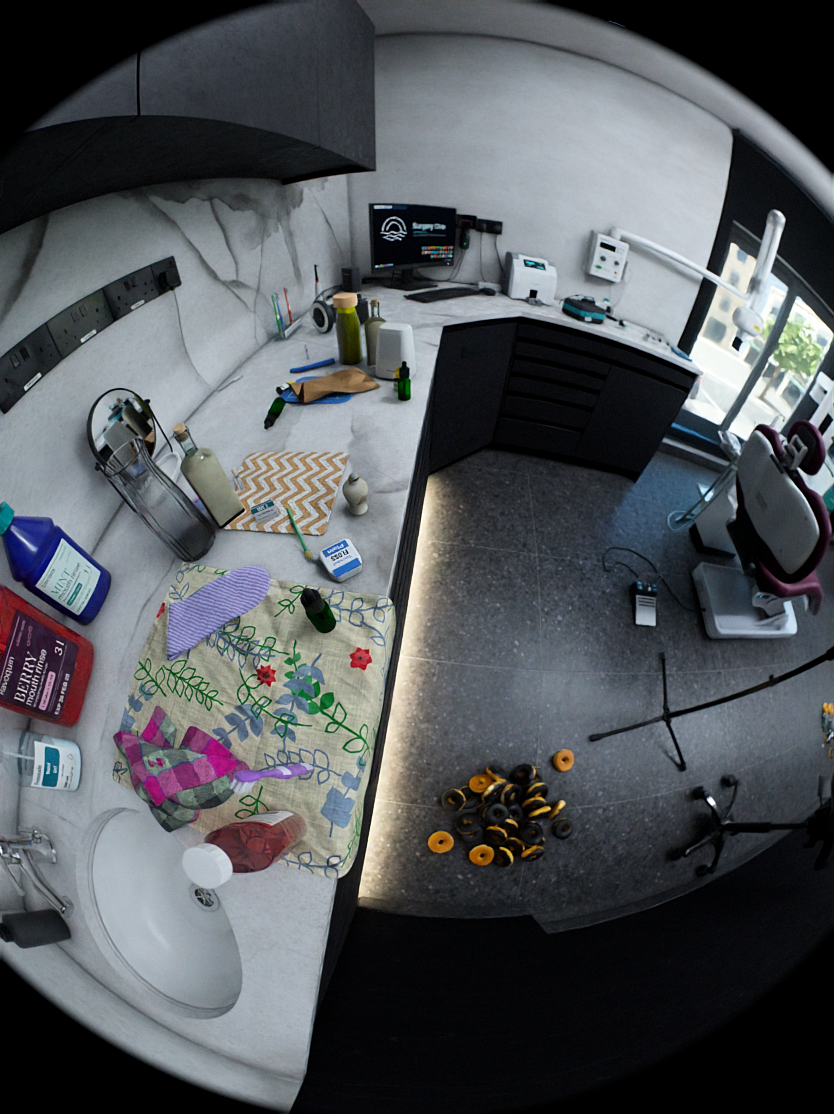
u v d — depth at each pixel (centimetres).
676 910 42.3
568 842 85.6
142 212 25.4
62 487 36.1
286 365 80.7
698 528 156.8
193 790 24.7
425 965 38.0
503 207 103.2
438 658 131.3
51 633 26.4
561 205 92.9
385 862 85.7
